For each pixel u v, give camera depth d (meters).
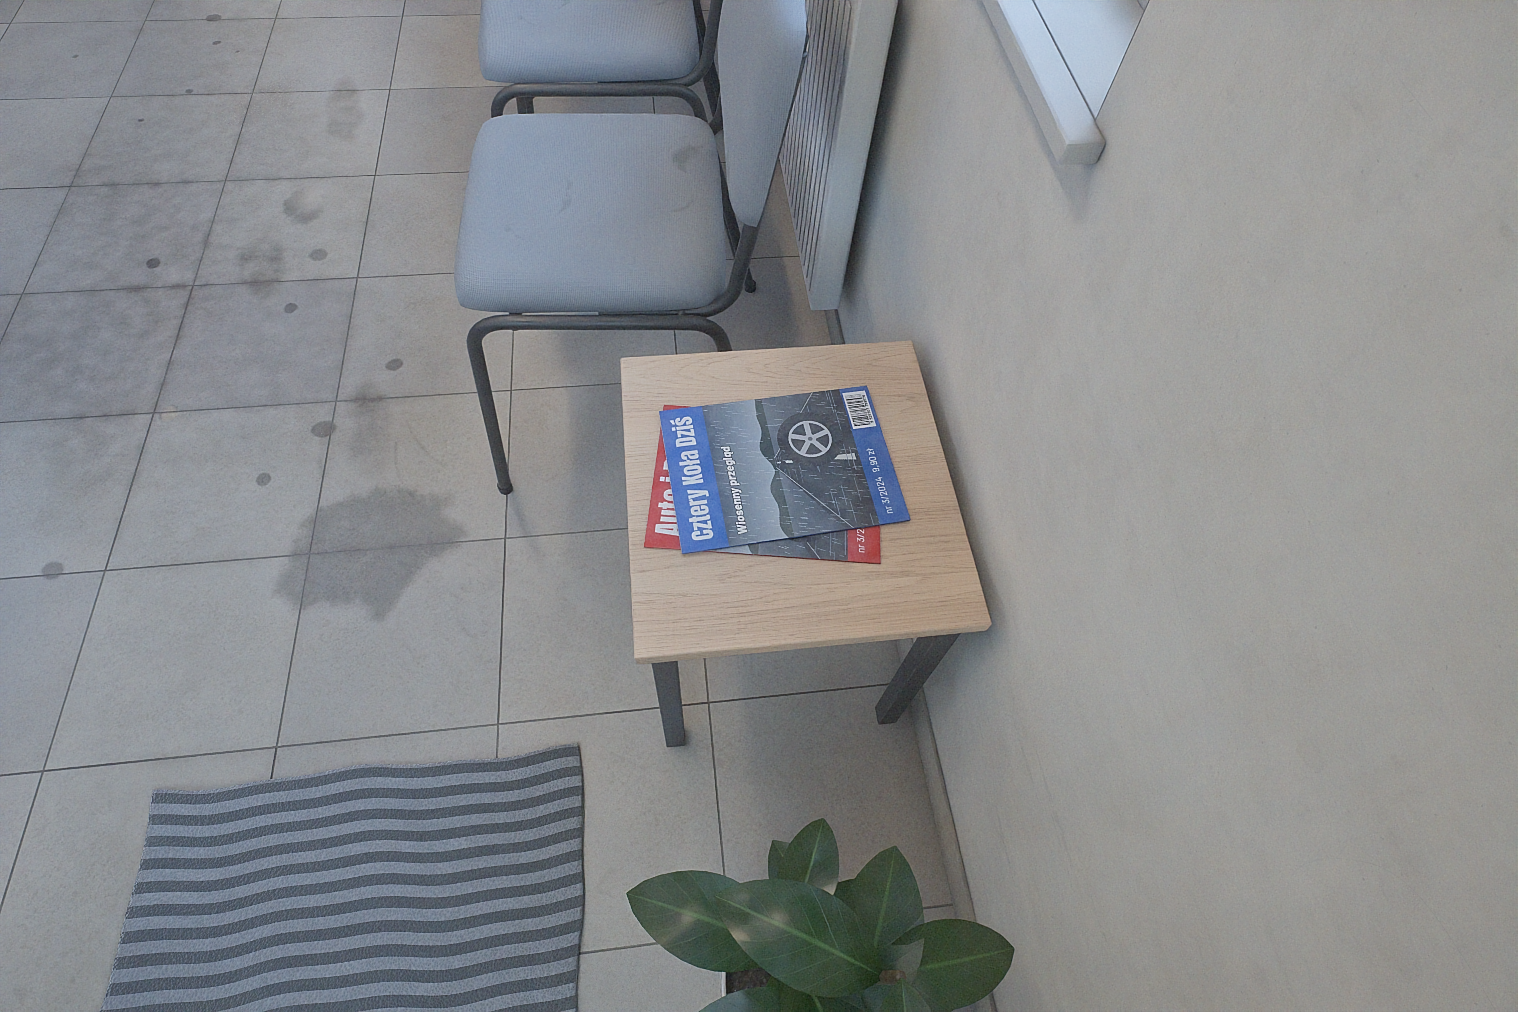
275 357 1.632
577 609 1.390
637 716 1.303
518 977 1.109
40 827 1.181
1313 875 0.493
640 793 1.244
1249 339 0.511
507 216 1.195
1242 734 0.546
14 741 1.239
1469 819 0.390
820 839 0.701
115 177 1.872
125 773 1.224
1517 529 0.358
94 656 1.311
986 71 0.865
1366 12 0.412
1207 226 0.541
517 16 1.454
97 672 1.298
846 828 1.232
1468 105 0.364
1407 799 0.424
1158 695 0.640
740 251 1.097
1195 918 0.614
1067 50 0.711
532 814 1.215
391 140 1.982
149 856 1.159
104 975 1.094
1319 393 0.460
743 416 1.036
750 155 0.965
